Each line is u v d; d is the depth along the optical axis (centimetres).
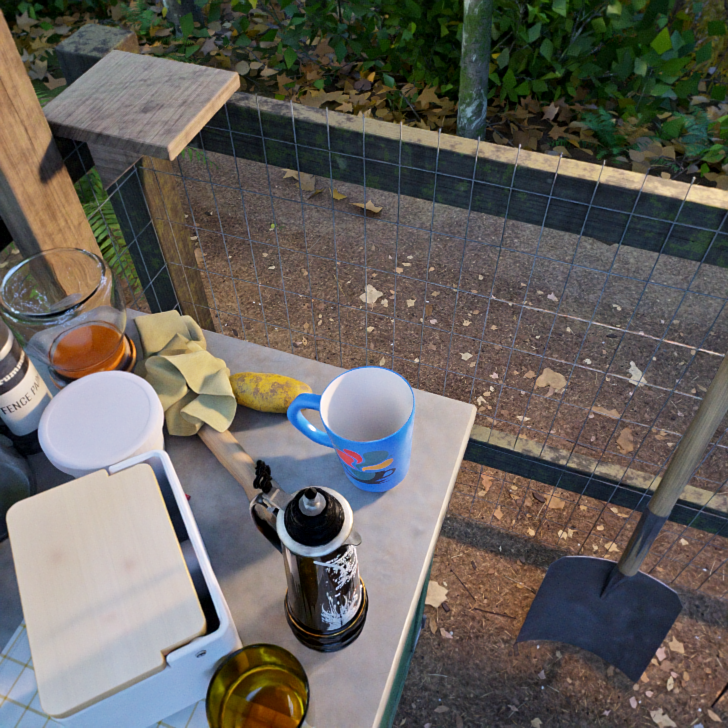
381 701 57.3
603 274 212.6
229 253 219.8
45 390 69.9
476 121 257.8
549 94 302.0
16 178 76.9
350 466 65.2
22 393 65.9
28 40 307.2
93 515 55.0
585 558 124.7
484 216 230.6
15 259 218.7
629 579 125.3
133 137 78.4
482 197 90.4
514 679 138.5
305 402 66.0
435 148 87.3
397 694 124.0
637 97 291.6
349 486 70.1
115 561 52.6
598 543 156.8
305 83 310.5
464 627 145.1
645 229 85.6
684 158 264.7
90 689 46.7
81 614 49.9
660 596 122.9
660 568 152.7
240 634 60.8
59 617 49.8
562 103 291.3
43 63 296.4
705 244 84.2
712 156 245.2
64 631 49.2
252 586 63.5
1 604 62.6
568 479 132.7
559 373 188.1
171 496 64.5
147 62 89.4
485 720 133.8
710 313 201.9
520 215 90.4
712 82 335.2
